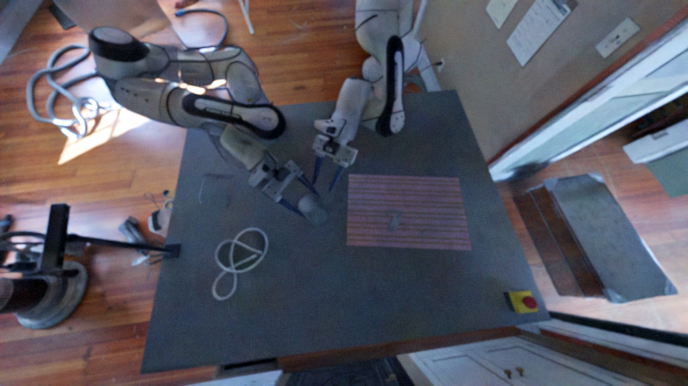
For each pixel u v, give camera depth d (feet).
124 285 5.294
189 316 2.649
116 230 5.811
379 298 2.709
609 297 4.120
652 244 5.571
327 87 7.708
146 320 5.008
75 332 4.928
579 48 3.131
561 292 5.068
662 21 2.361
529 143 4.165
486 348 4.429
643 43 2.460
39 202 6.131
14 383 4.585
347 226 3.043
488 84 4.895
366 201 3.182
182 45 8.614
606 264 4.328
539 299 2.692
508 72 4.344
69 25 9.084
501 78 4.528
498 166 5.068
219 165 3.444
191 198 3.234
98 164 6.586
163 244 5.662
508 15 4.163
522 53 3.975
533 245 5.584
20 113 7.361
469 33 5.285
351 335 2.562
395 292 2.733
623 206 5.962
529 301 2.455
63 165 6.581
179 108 1.834
